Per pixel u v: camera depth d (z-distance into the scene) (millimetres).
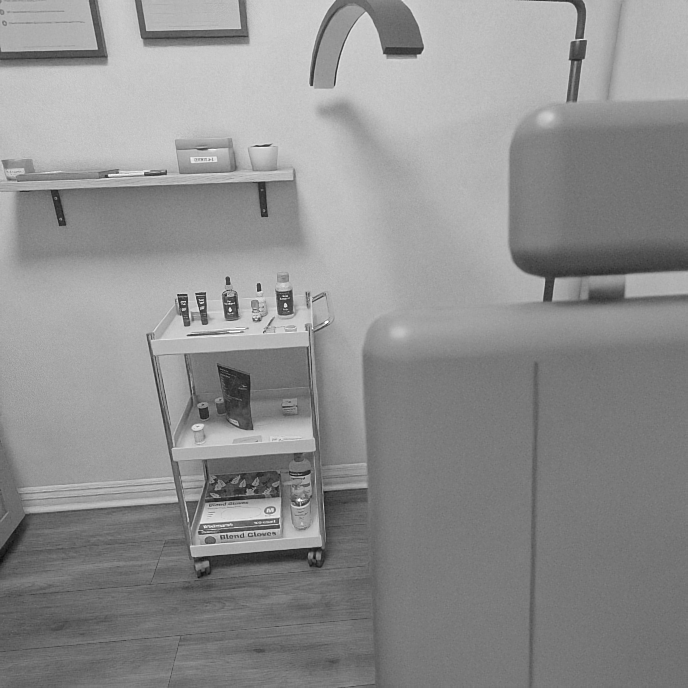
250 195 1524
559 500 412
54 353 1660
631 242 396
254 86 1417
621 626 436
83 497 1857
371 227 1587
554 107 385
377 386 399
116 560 1624
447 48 1419
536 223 396
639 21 1342
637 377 398
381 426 402
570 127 378
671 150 385
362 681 1239
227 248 1577
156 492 1874
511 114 1496
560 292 1717
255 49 1384
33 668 1297
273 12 1355
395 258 1630
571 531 417
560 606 428
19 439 1765
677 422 407
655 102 389
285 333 1281
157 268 1583
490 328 392
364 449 1890
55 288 1582
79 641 1363
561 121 380
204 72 1395
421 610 420
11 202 1480
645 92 1334
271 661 1294
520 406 396
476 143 1518
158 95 1407
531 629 429
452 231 1611
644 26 1323
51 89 1382
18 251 1532
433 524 408
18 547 1690
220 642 1347
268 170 1387
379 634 451
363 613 1415
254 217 1549
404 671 434
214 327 1445
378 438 407
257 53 1388
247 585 1516
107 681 1259
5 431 1750
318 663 1285
